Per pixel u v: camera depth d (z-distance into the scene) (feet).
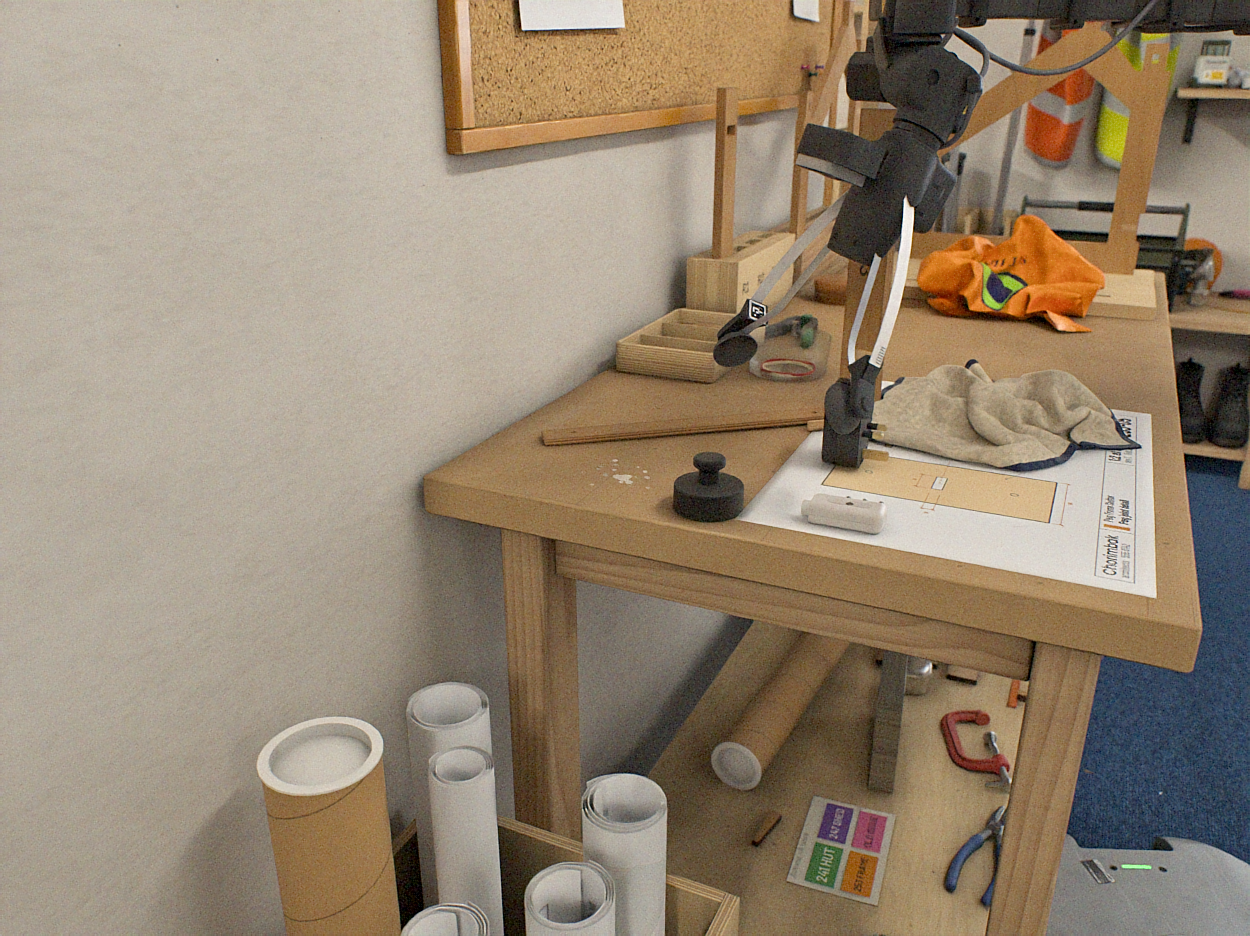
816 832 4.161
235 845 2.476
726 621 6.011
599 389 3.646
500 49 2.893
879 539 2.505
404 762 3.099
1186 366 9.966
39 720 1.929
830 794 4.381
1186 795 5.355
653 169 4.062
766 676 5.219
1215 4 2.669
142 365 2.013
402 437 2.829
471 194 2.945
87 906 2.101
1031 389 3.158
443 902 2.596
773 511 2.660
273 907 2.644
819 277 4.990
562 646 3.197
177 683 2.226
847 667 5.297
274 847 2.273
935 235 5.620
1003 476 2.883
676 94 4.053
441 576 3.122
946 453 2.986
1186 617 2.157
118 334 1.952
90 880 2.097
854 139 2.418
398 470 2.836
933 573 2.341
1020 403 3.056
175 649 2.206
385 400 2.733
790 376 3.761
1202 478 9.406
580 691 4.225
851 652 5.430
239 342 2.233
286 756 2.315
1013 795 2.581
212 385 2.183
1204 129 9.522
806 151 2.508
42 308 1.803
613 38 3.498
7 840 1.908
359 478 2.686
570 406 3.467
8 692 1.862
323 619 2.643
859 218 2.625
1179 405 9.638
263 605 2.432
